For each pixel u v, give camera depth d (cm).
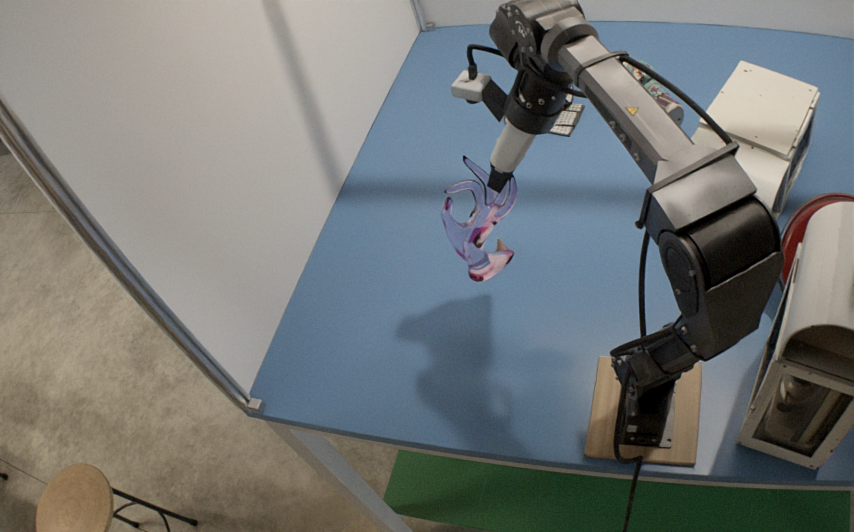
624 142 47.0
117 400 222.6
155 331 240.0
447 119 127.2
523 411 83.4
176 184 78.8
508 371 87.8
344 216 116.8
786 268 75.0
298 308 105.7
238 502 183.3
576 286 93.5
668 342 54.5
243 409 94.9
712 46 122.3
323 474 116.9
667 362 56.7
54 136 58.7
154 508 165.1
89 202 64.8
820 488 68.1
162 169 75.9
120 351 238.7
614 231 98.0
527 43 54.9
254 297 97.6
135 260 72.7
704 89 113.9
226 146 88.0
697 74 117.4
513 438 81.3
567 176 108.3
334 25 113.9
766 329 79.6
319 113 112.0
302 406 93.2
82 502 143.2
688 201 41.2
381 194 117.9
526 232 102.8
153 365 228.8
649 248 94.1
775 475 66.8
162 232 77.0
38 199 345.0
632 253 94.4
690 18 128.7
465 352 91.7
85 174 63.7
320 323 102.4
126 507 191.3
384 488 175.0
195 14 77.6
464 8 146.8
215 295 88.4
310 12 105.4
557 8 52.0
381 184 119.7
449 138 123.1
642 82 109.4
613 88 47.2
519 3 52.9
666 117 44.8
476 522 138.8
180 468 196.4
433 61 143.2
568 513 134.1
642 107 45.7
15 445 222.4
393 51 140.4
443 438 84.1
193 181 81.9
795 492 118.8
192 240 82.8
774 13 118.3
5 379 249.8
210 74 82.6
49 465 211.1
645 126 44.7
